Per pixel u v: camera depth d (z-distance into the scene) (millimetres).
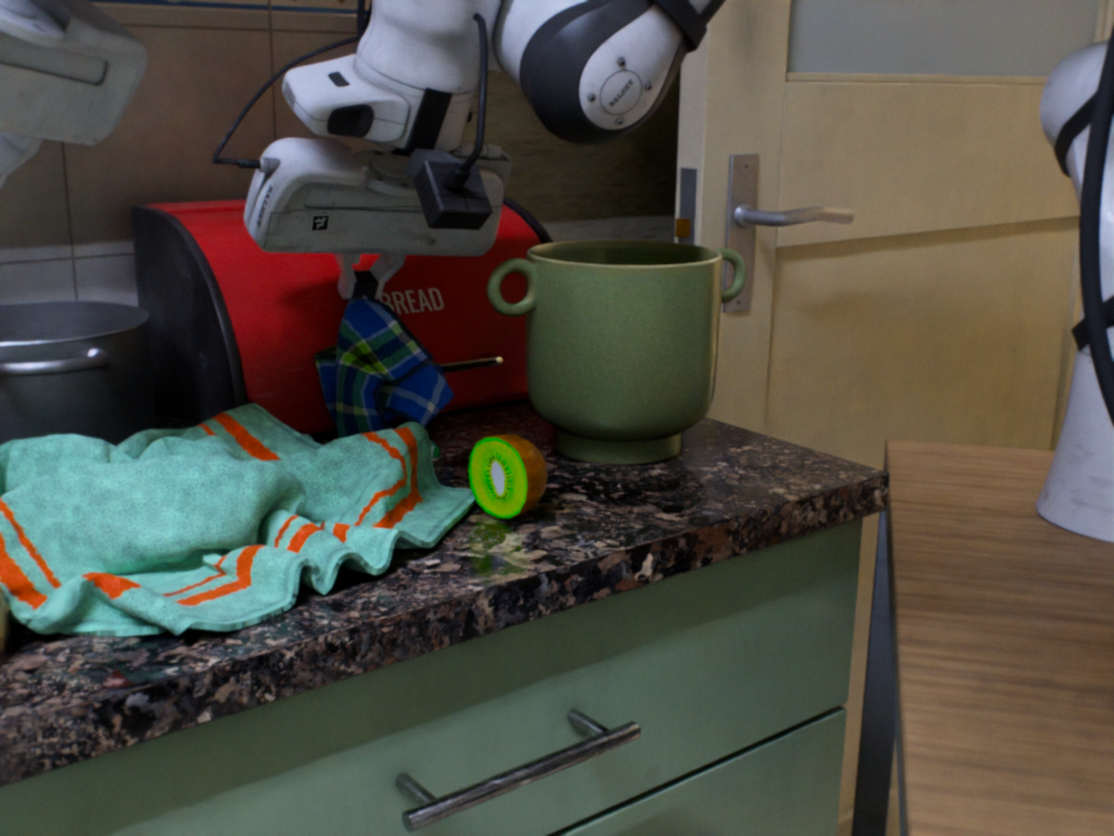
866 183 1466
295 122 1207
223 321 952
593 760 824
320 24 1201
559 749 802
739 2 1279
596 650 803
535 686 776
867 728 1312
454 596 698
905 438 1647
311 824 693
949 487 1113
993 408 1764
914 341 1613
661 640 839
